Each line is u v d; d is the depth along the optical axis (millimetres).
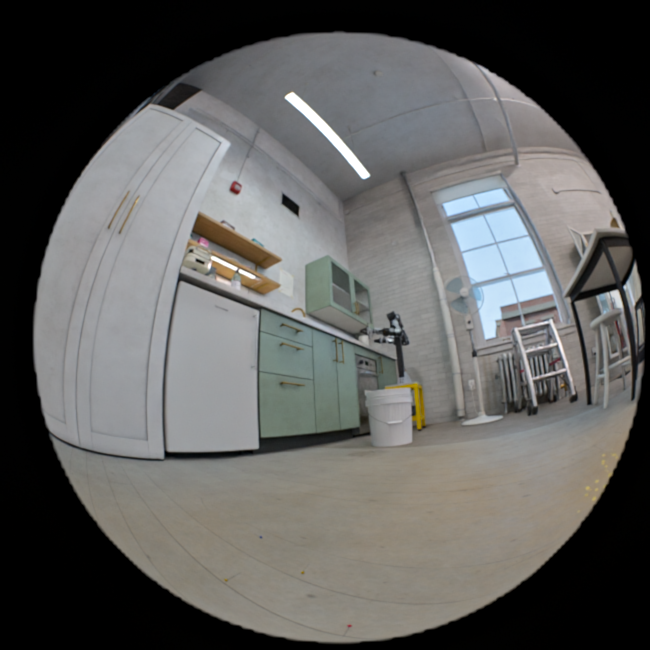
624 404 381
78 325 552
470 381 2721
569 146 1624
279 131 2907
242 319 1374
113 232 723
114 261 727
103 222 648
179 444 884
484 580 117
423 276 3395
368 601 140
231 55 945
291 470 899
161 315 936
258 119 2592
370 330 2553
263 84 1924
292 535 332
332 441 1952
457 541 243
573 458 346
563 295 1131
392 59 1507
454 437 1387
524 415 1604
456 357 2823
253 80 1791
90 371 585
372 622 94
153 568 101
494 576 115
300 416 1604
